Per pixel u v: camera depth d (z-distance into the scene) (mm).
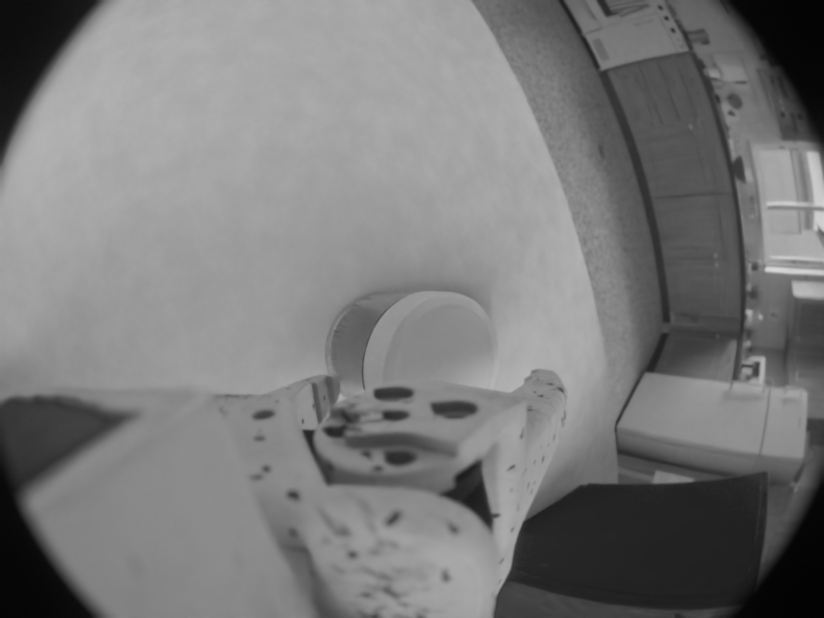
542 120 1516
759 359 1882
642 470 1854
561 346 271
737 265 1889
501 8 1359
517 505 54
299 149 144
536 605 142
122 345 105
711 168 1726
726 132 1467
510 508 52
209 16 105
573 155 1687
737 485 161
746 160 1724
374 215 169
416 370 121
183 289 120
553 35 1655
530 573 163
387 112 169
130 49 85
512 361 234
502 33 1353
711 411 1700
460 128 199
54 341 84
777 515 828
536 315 248
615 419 2190
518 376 239
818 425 1060
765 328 2217
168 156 110
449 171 195
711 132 1556
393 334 115
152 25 88
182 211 117
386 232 173
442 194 193
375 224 170
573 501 267
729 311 2112
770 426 1244
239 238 133
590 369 306
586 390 305
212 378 129
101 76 80
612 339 2023
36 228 74
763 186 1743
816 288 1432
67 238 86
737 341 2045
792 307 1722
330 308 159
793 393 1238
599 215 1863
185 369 122
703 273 2195
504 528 53
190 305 122
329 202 155
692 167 1843
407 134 177
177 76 105
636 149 2186
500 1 1358
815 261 1490
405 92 175
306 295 152
